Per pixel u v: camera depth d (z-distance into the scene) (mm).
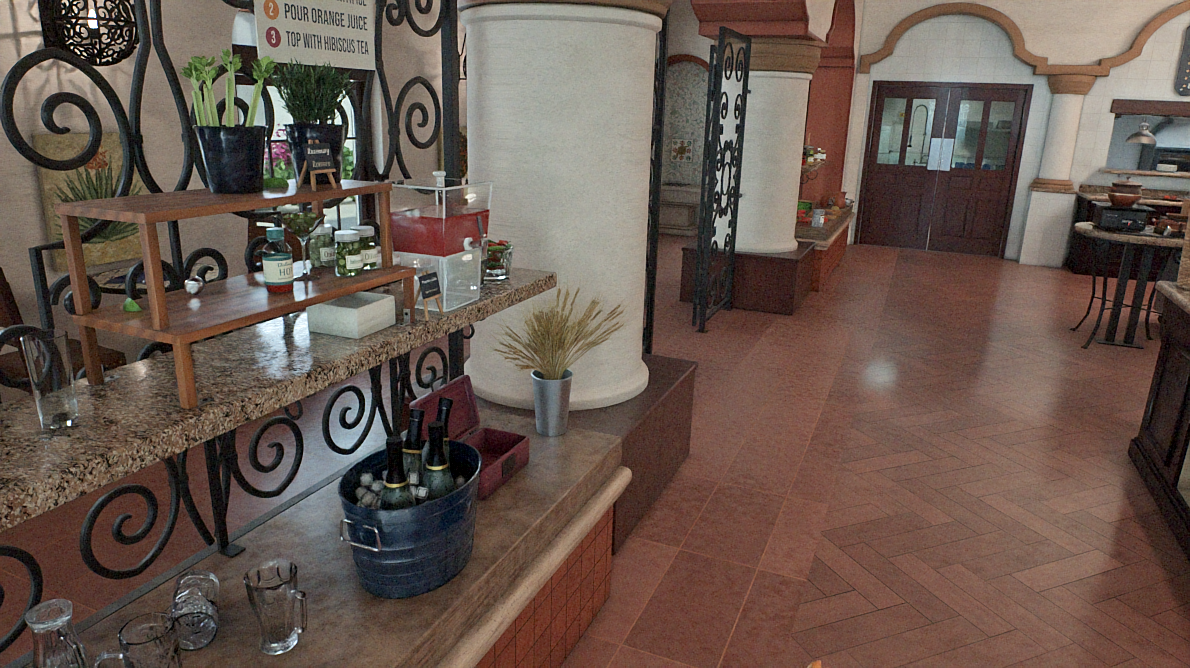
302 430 3929
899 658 2390
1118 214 5547
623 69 2760
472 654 1651
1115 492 3511
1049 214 8955
